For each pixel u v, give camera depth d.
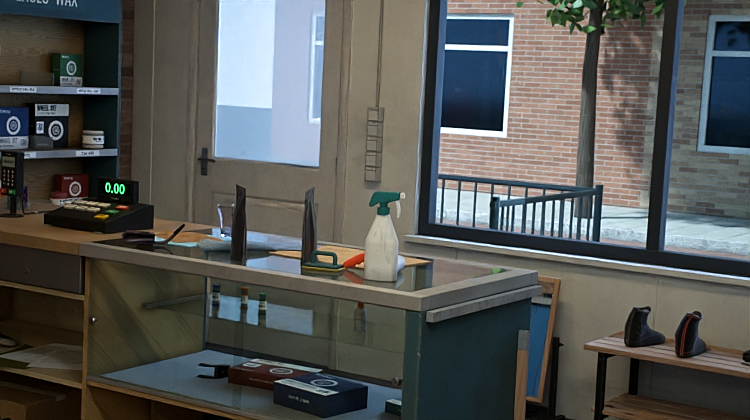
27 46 6.605
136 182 4.520
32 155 6.366
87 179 6.908
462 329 3.597
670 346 5.409
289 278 3.636
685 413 5.376
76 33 6.864
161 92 7.157
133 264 4.037
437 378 3.509
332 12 6.474
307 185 6.640
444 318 3.463
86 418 4.217
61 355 4.594
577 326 5.839
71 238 4.198
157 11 7.128
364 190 6.439
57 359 4.533
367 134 6.348
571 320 5.854
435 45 6.196
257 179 6.823
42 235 4.238
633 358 5.626
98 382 4.165
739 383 5.449
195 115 7.026
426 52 6.222
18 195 4.666
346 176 6.495
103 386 4.153
